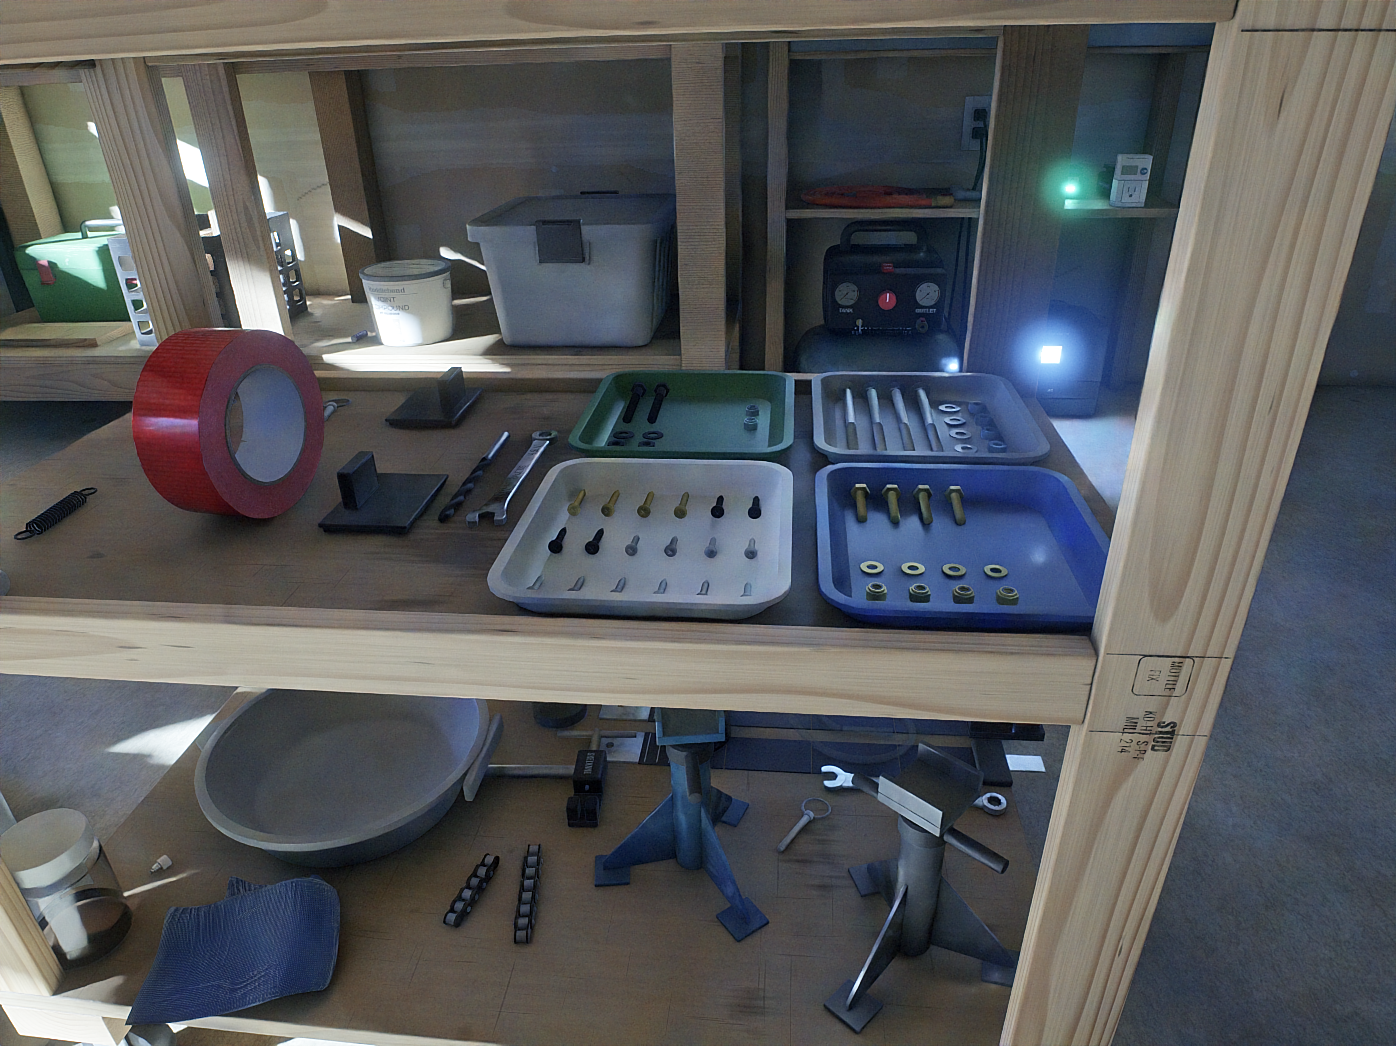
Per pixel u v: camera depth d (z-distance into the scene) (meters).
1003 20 0.325
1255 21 0.317
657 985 0.686
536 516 0.585
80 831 0.688
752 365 2.444
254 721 0.896
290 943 0.693
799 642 0.463
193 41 0.356
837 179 2.204
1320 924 0.898
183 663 0.510
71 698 1.279
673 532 0.596
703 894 0.761
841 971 0.693
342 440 0.764
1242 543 0.410
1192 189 0.351
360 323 2.182
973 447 0.702
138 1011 0.672
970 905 0.743
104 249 2.186
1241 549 0.411
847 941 0.716
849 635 0.468
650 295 1.893
